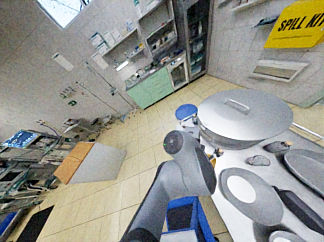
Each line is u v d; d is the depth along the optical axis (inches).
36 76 66.84
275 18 32.52
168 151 7.39
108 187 59.88
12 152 97.89
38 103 81.34
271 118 10.08
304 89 35.43
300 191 10.00
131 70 82.82
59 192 82.16
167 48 77.67
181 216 27.01
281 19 30.44
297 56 33.15
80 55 65.07
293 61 34.59
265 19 35.96
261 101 11.69
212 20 56.84
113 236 41.36
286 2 29.91
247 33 43.56
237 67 56.56
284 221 9.37
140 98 86.98
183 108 42.47
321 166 10.30
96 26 56.91
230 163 14.35
